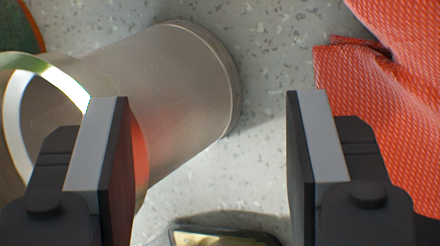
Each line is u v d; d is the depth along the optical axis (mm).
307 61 377
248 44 390
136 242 467
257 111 399
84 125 160
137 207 347
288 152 173
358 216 129
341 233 125
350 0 317
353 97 355
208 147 421
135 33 422
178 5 403
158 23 412
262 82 392
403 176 358
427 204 357
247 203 419
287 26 377
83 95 320
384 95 346
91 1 430
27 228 129
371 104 352
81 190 140
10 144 380
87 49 441
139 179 338
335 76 353
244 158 411
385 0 306
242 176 416
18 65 333
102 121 161
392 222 127
